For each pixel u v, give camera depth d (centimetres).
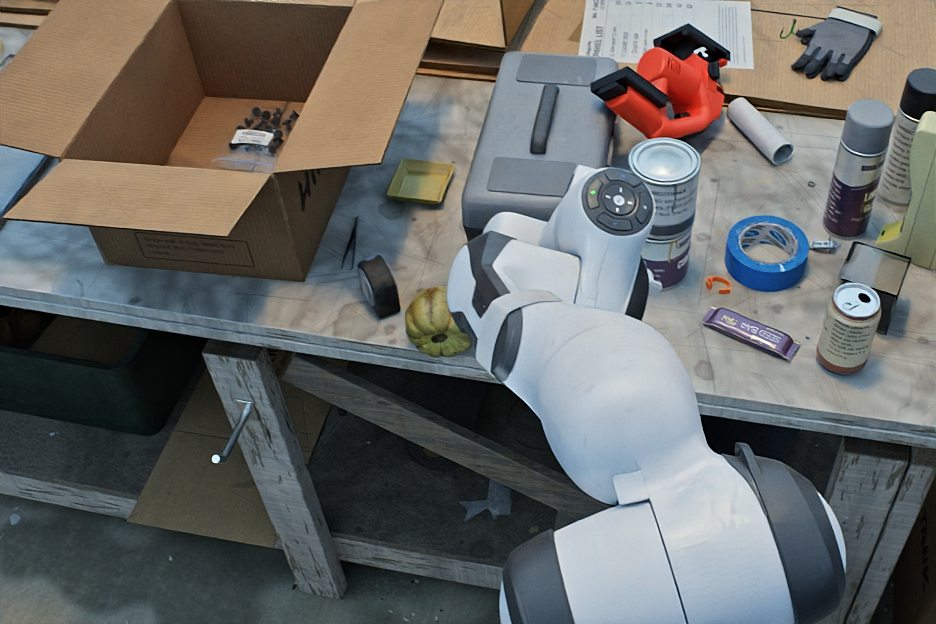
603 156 150.6
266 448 172.7
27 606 208.8
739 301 144.8
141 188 130.5
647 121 155.0
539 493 173.6
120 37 153.7
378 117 136.9
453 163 165.1
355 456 209.6
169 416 216.4
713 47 168.7
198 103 174.7
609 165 154.7
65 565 215.1
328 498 203.0
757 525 62.8
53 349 227.2
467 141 168.7
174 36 164.2
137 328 231.2
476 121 172.2
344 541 199.5
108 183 131.4
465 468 207.5
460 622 206.7
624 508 66.1
